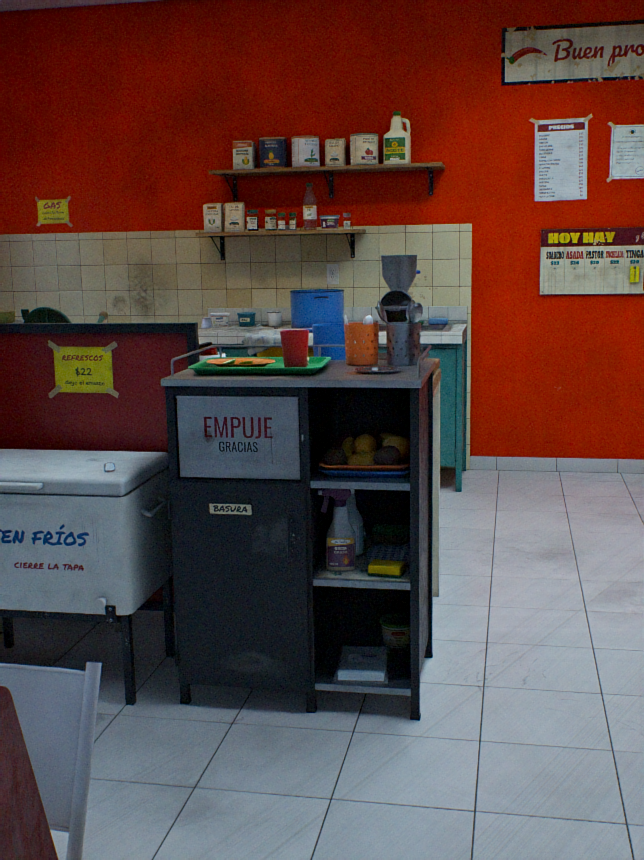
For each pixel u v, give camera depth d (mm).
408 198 5676
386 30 5528
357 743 2679
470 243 5655
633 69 5331
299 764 2577
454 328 5414
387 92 5589
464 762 2570
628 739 2673
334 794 2432
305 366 2800
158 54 5788
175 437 2779
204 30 5713
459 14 5442
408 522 3171
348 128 5665
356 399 3128
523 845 2211
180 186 5908
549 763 2557
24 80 5965
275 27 5637
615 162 5434
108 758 2626
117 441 3278
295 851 2206
